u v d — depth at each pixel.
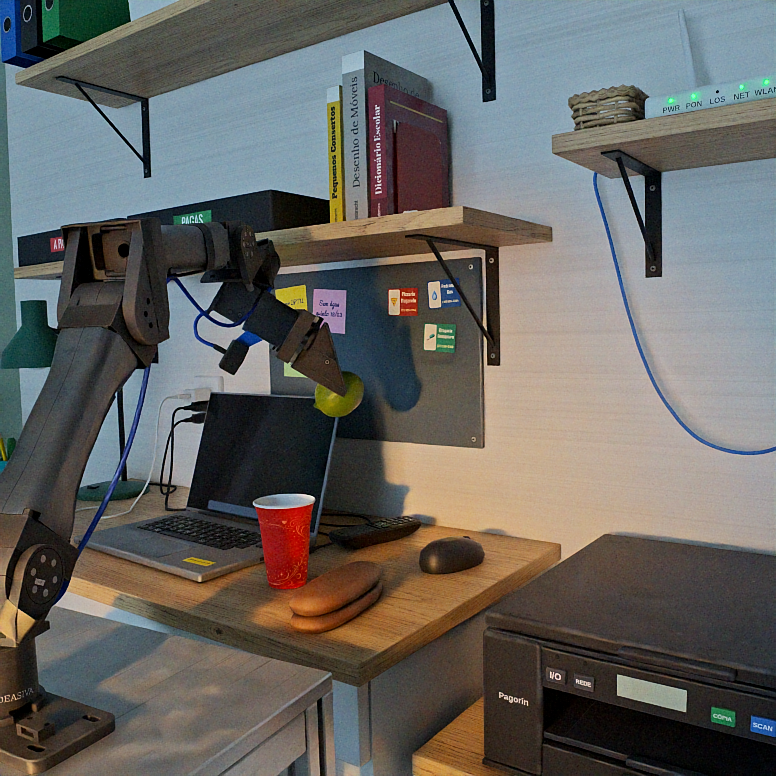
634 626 0.712
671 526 1.042
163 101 1.596
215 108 1.505
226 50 1.359
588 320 1.090
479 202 1.178
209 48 1.346
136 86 1.538
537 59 1.104
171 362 1.641
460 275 1.195
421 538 1.186
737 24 0.944
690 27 0.977
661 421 1.040
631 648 0.672
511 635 0.751
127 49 1.336
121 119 1.684
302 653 0.782
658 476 1.047
